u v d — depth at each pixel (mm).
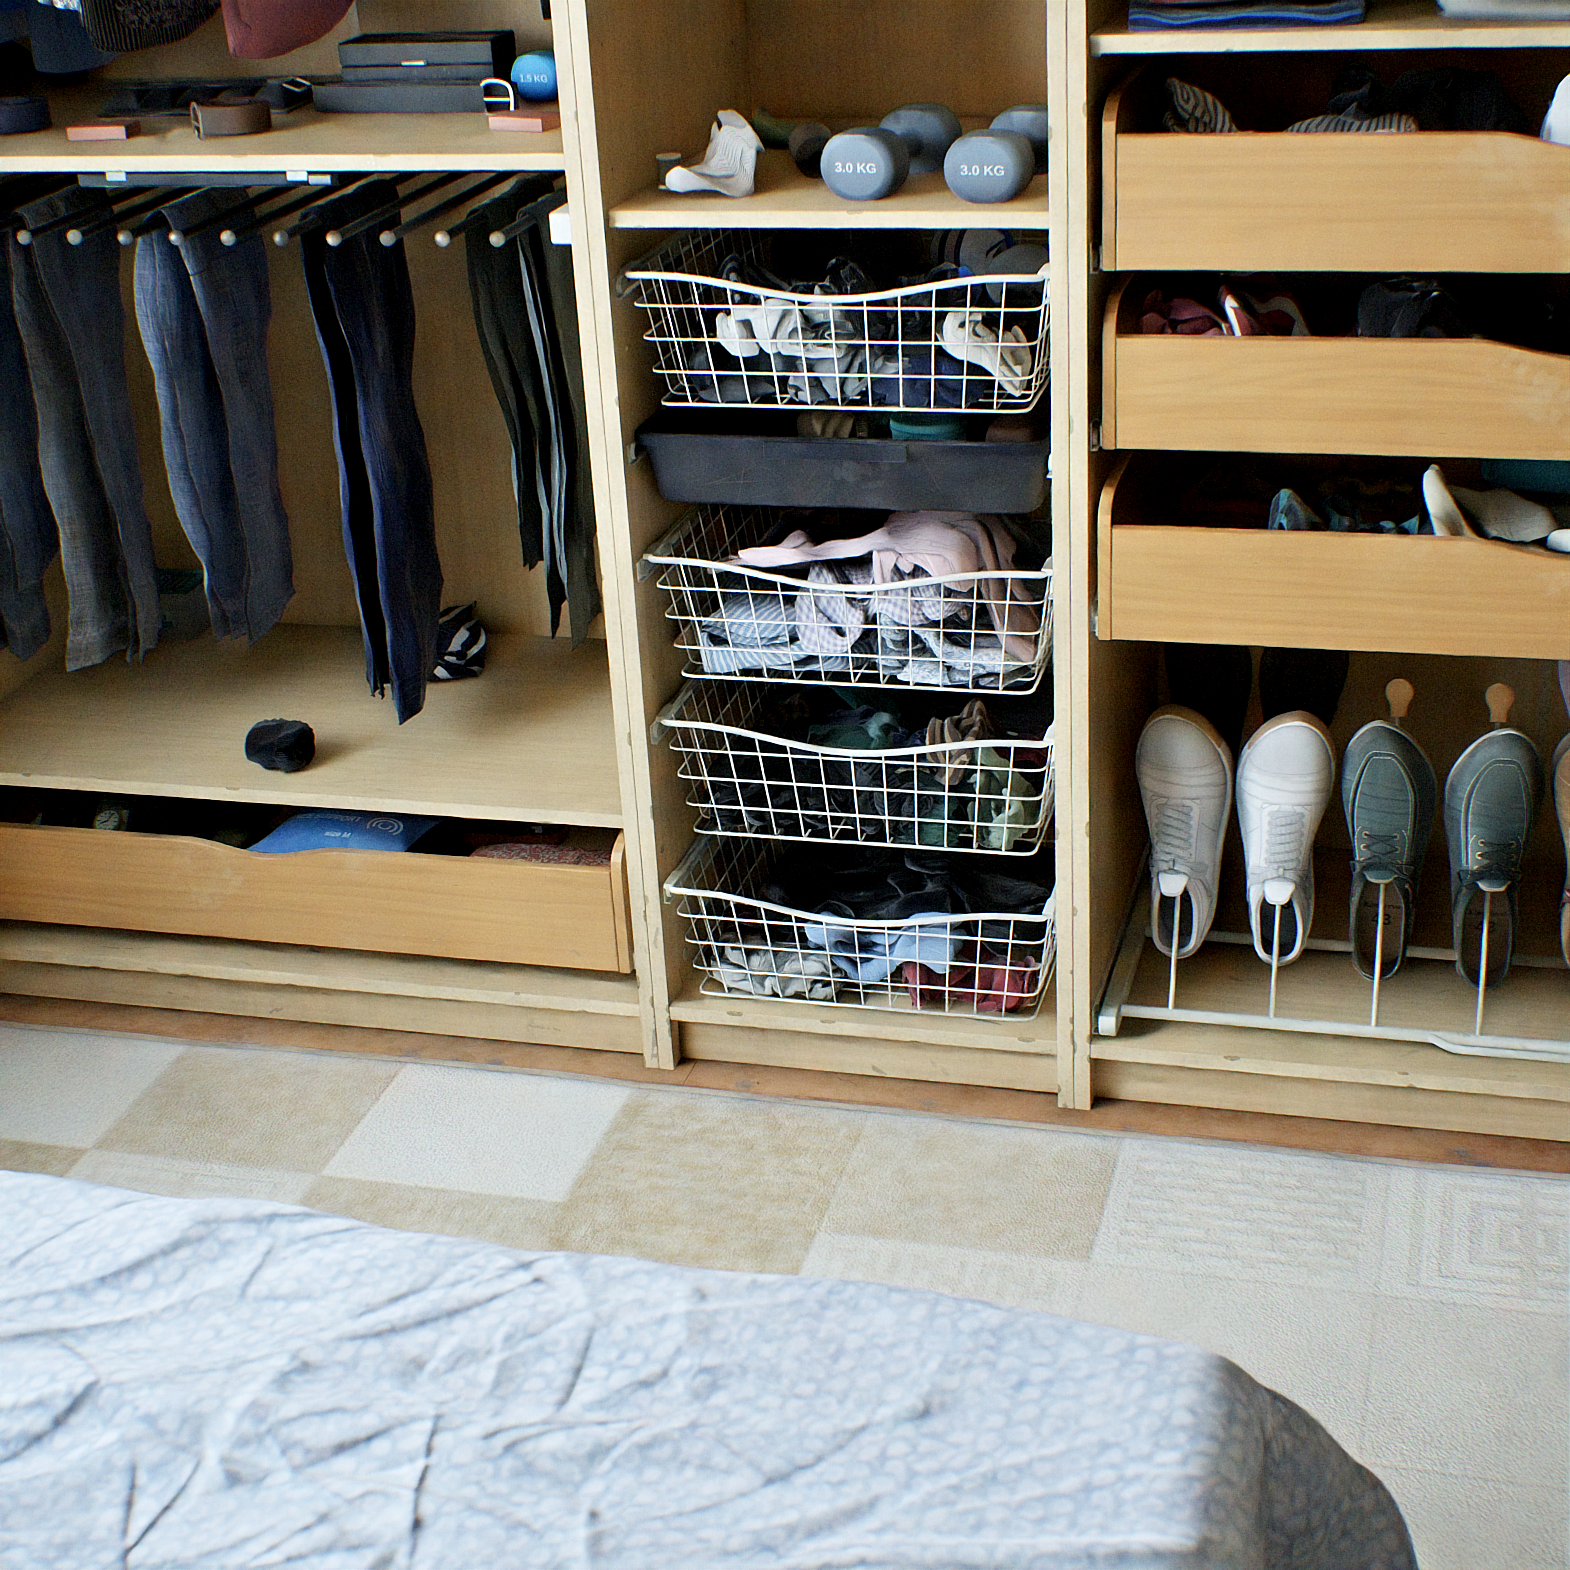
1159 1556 1291
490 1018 3121
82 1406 1457
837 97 3070
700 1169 2831
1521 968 2981
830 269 2667
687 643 2989
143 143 2817
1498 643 2533
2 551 3188
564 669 3367
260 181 2722
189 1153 2921
